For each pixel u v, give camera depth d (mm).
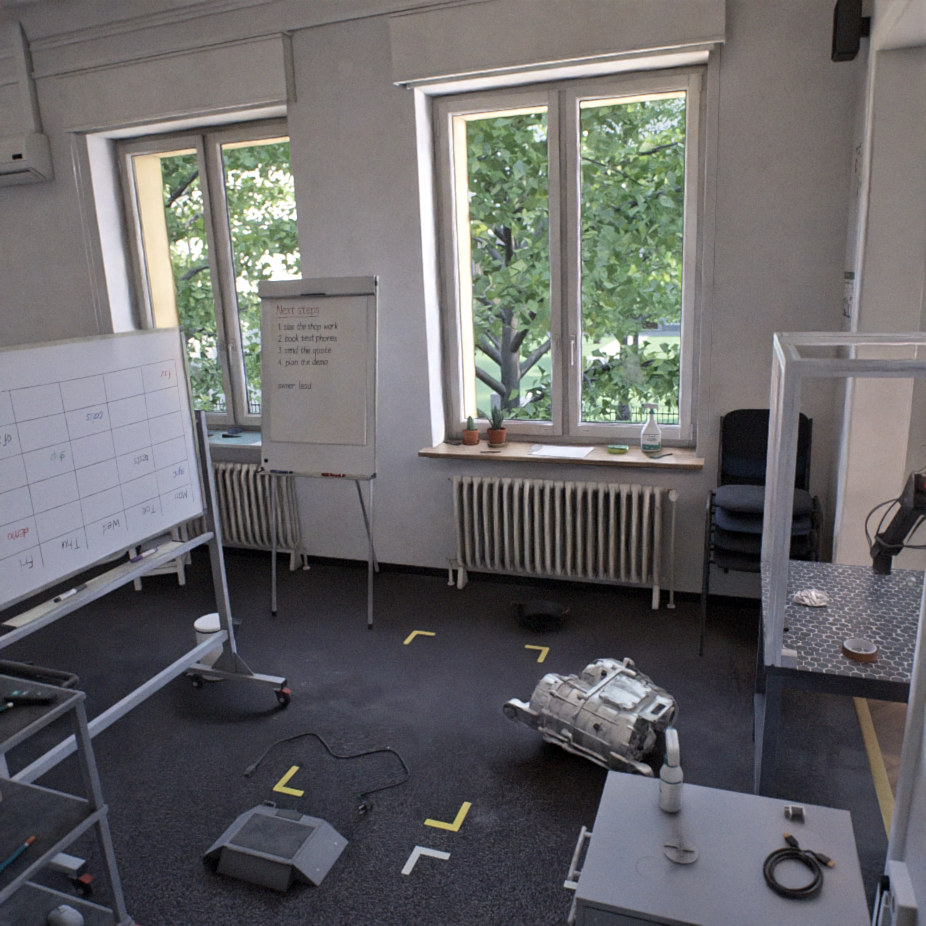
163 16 4345
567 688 2868
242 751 2987
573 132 3961
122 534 2703
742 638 3726
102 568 5018
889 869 1842
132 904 2246
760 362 3731
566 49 3574
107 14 4438
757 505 3396
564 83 3935
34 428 2335
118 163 4945
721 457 3768
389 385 4450
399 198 4146
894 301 2929
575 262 4126
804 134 3421
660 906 1477
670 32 3408
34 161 4736
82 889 2256
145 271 5134
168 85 4332
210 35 4280
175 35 4353
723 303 3721
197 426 3073
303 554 4963
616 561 4199
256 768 2878
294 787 2761
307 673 3570
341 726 3133
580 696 2793
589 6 3493
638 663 3536
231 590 4576
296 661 3688
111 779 2838
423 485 4539
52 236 5022
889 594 2414
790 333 2511
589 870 1577
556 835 2471
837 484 3433
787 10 3321
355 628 4014
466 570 4583
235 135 4622
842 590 2460
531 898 2221
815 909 1448
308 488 4824
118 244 5036
